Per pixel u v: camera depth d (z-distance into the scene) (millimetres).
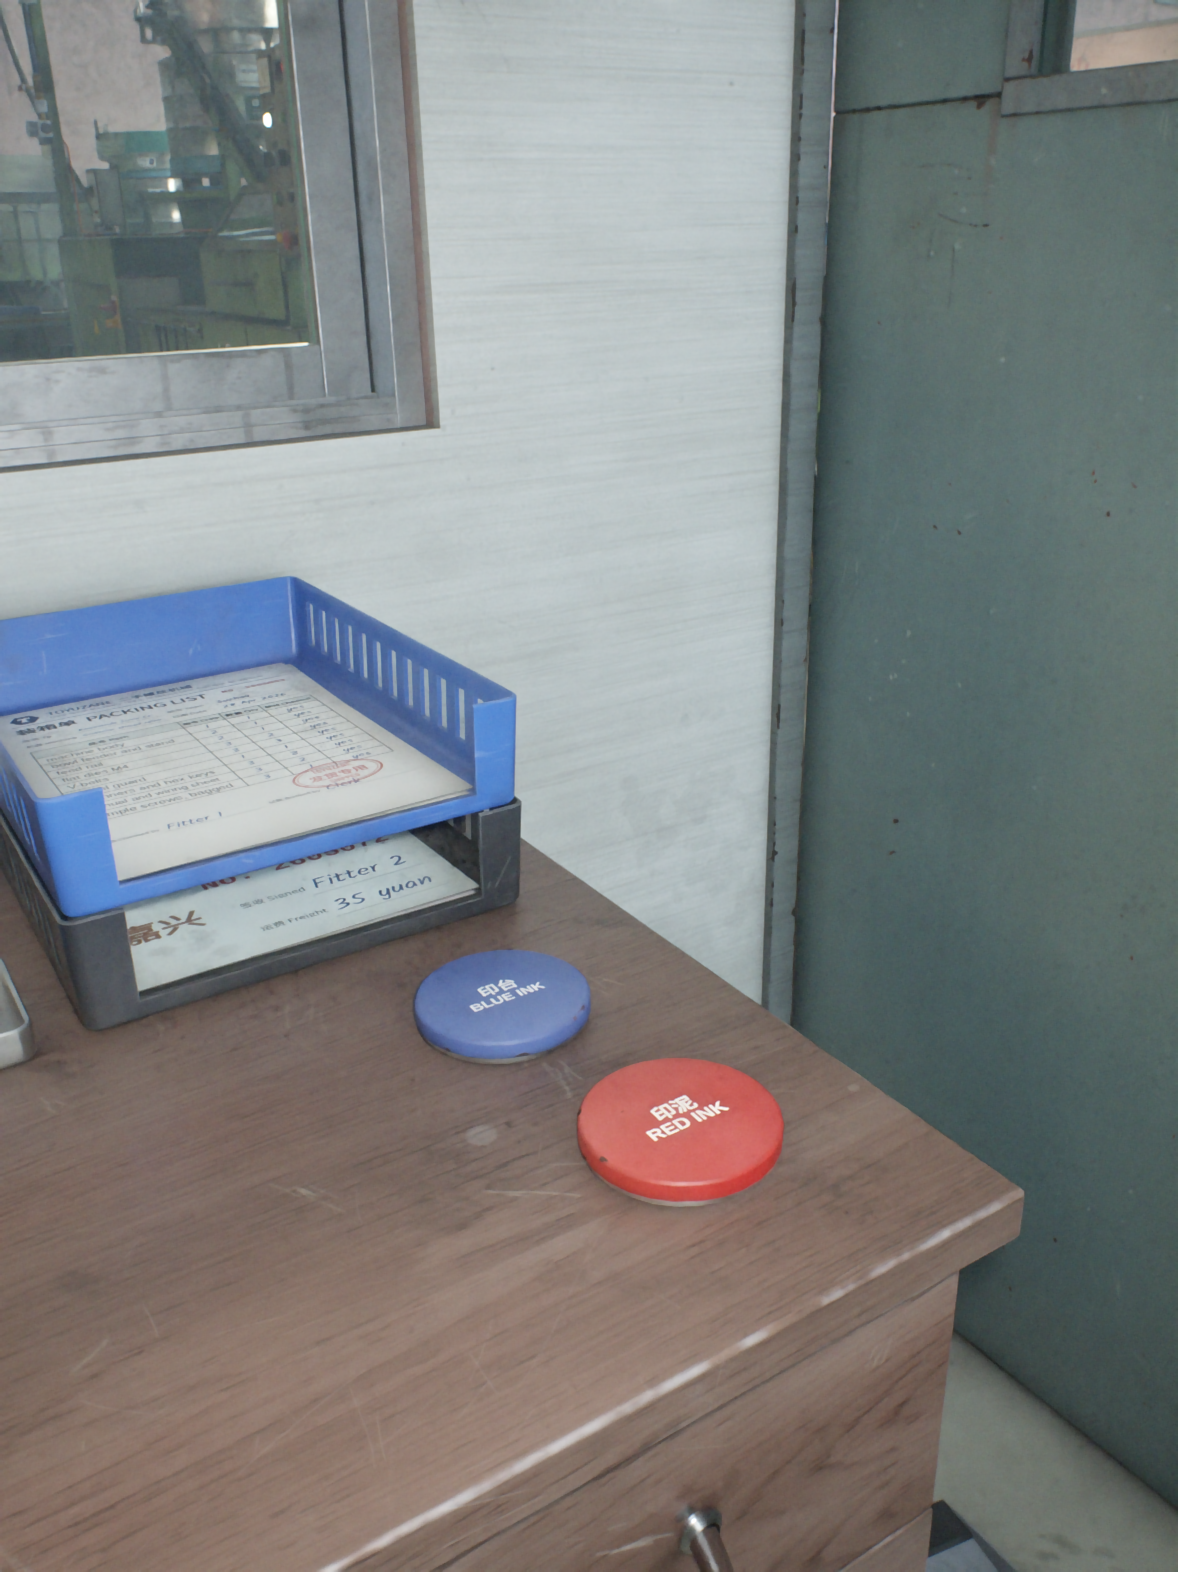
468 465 1076
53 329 951
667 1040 646
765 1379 484
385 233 1005
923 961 1309
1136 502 998
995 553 1118
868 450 1208
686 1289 495
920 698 1228
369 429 1048
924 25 1052
